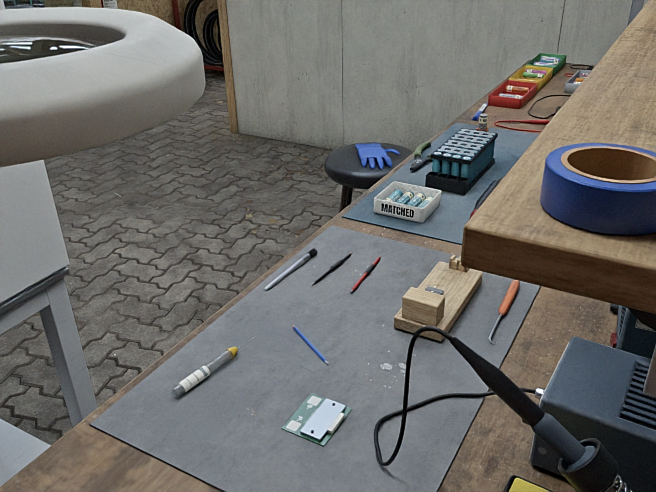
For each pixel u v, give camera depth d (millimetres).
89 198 3482
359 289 951
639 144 314
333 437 691
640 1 2059
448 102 3539
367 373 783
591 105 373
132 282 2699
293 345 835
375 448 673
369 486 633
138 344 2326
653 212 226
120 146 4213
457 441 682
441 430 697
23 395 2089
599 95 391
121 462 670
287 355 817
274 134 4248
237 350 815
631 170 256
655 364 276
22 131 230
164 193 3517
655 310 218
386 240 1085
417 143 3744
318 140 4090
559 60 2152
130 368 2210
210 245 2974
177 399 749
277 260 2836
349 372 785
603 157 259
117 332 2389
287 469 654
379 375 779
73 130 240
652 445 562
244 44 4056
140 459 673
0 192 1114
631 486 592
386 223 1142
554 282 232
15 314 1216
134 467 664
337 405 726
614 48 507
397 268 1003
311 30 3773
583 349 670
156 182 3656
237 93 4255
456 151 1268
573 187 231
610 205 225
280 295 941
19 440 1597
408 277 978
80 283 2700
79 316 2485
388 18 3503
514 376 777
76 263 2851
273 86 4084
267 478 644
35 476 656
